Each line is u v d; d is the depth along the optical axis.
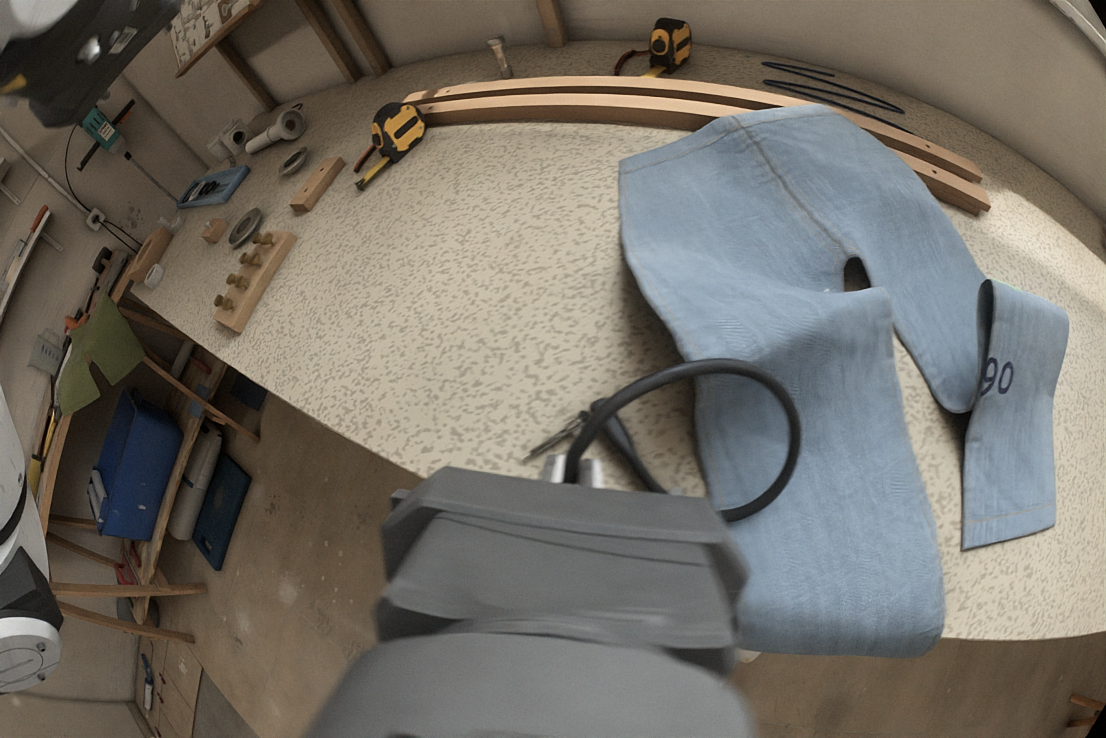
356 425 0.307
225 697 0.959
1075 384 0.116
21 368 0.669
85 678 0.734
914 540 0.155
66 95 0.074
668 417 0.244
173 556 1.291
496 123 0.428
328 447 1.263
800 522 0.191
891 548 0.160
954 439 0.170
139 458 0.977
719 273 0.254
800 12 0.300
